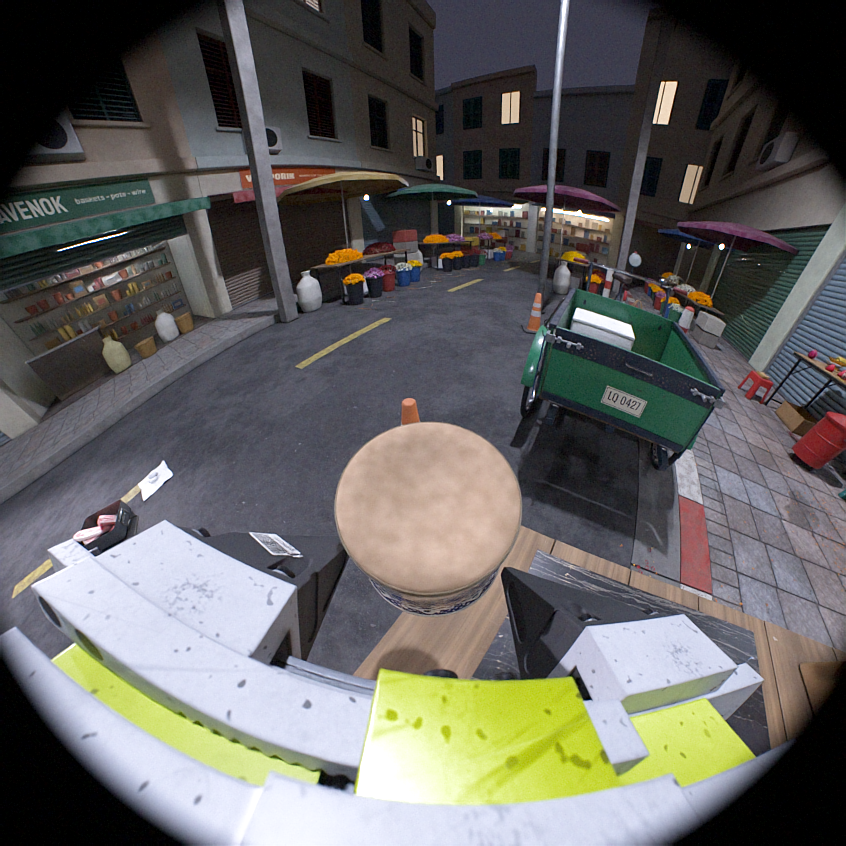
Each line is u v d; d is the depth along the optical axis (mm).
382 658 247
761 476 1150
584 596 73
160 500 1231
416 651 255
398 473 89
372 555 72
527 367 1363
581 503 1239
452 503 82
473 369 2235
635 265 1279
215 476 1414
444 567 69
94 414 1898
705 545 909
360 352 2553
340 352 2585
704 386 695
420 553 73
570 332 949
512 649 248
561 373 1084
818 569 610
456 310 3431
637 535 1048
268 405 1969
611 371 937
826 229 1275
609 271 2560
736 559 804
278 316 3612
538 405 1856
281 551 65
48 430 1703
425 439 96
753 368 2649
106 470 1392
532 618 72
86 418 1845
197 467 1466
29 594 588
